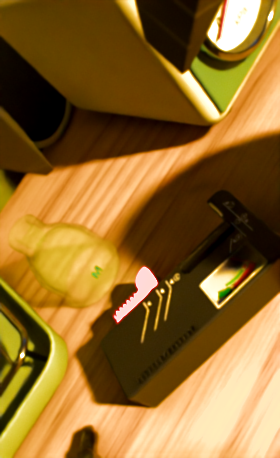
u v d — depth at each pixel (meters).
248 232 0.206
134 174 0.310
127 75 0.264
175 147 0.298
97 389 0.242
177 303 0.210
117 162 0.328
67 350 0.260
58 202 0.348
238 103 0.283
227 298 0.196
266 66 0.284
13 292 0.291
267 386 0.191
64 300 0.291
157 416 0.214
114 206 0.306
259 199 0.239
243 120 0.273
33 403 0.243
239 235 0.208
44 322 0.267
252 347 0.203
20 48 0.318
